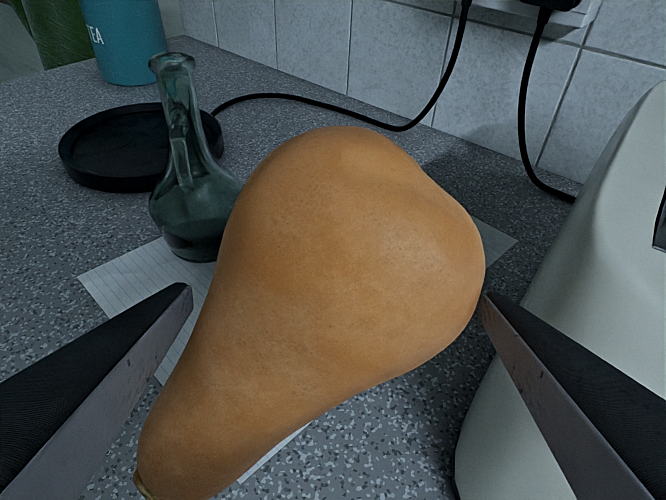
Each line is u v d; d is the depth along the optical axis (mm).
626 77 460
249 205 102
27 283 387
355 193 93
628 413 72
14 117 603
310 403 110
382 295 91
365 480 279
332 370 101
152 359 97
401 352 100
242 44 791
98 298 377
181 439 115
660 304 138
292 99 669
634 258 151
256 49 775
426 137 608
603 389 79
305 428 302
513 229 469
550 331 100
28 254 413
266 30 739
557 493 190
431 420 309
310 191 95
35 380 76
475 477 236
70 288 384
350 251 90
